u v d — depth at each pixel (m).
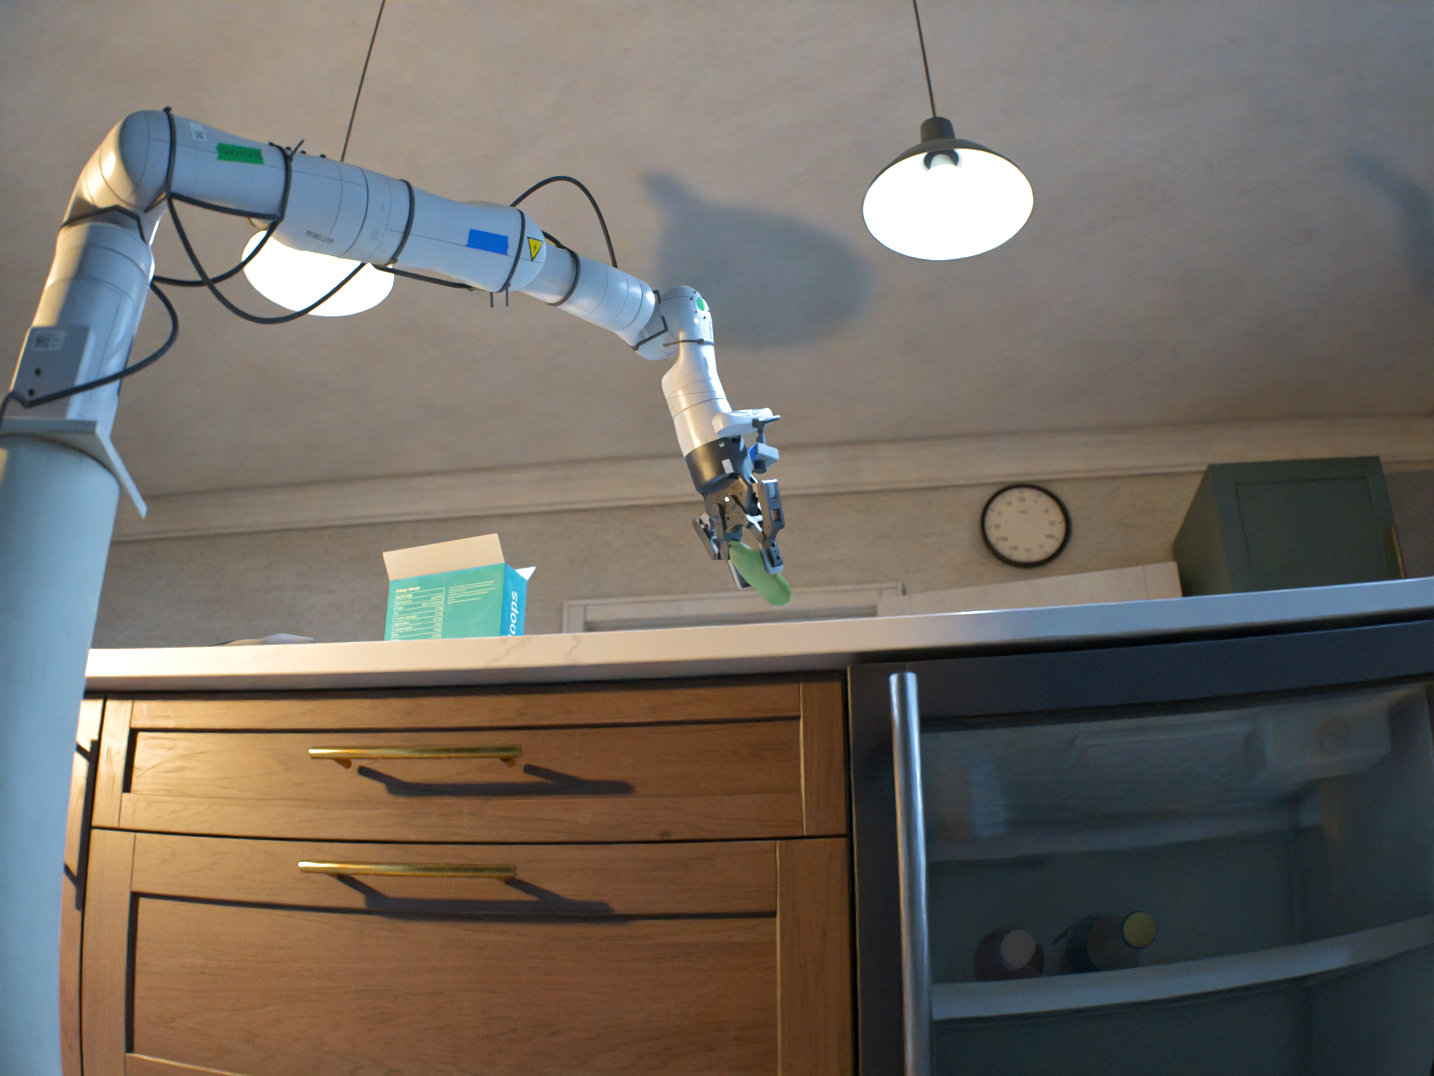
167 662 1.132
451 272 1.215
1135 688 0.992
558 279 1.378
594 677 1.104
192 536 4.567
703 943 1.003
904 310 3.510
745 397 3.944
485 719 1.106
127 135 0.908
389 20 2.495
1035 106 2.741
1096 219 3.109
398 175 2.970
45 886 0.704
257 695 1.148
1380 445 3.996
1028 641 1.026
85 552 0.801
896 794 0.932
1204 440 4.077
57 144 2.731
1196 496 3.636
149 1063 1.000
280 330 3.568
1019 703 1.003
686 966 0.996
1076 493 4.127
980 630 1.034
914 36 2.560
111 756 1.142
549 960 1.013
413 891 1.046
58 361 0.833
